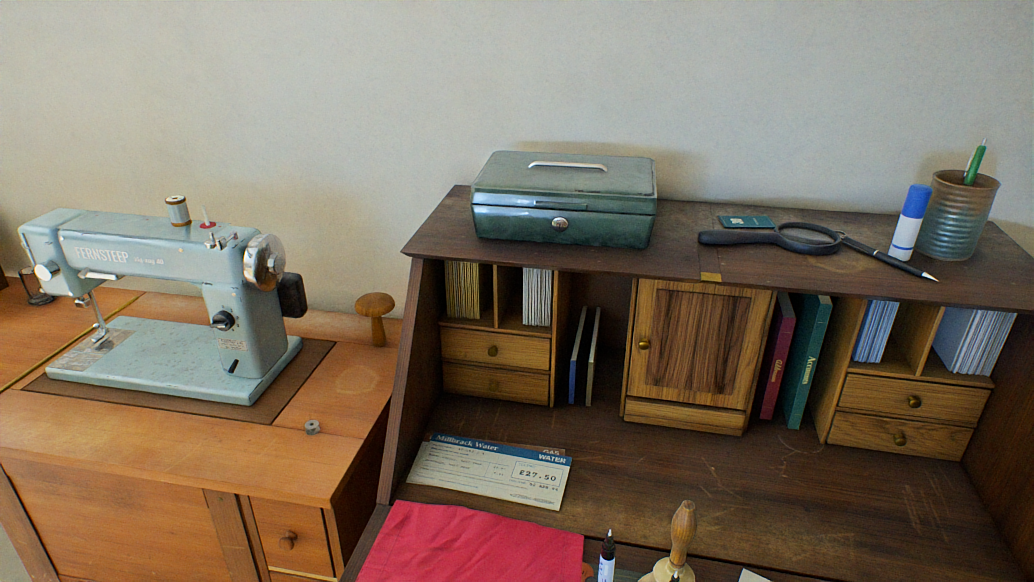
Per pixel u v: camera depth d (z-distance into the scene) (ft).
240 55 3.584
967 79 2.933
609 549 2.169
